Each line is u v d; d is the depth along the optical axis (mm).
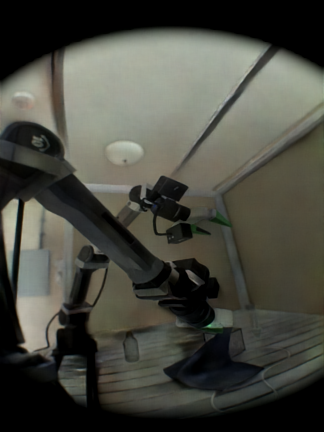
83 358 577
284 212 988
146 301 1073
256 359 466
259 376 373
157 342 720
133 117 1317
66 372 463
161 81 1060
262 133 1593
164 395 344
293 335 603
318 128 795
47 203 230
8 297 148
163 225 1284
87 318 677
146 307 1060
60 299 1877
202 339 700
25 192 215
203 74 1033
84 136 1439
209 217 527
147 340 751
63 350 592
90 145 1548
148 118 1341
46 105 1114
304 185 882
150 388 372
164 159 1848
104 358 574
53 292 1881
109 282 1055
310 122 786
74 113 1215
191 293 356
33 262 1842
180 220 533
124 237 267
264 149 1811
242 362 438
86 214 239
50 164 195
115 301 1026
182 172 2109
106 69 943
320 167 806
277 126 1515
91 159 1730
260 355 489
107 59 884
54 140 208
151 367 488
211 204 1470
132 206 566
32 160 181
